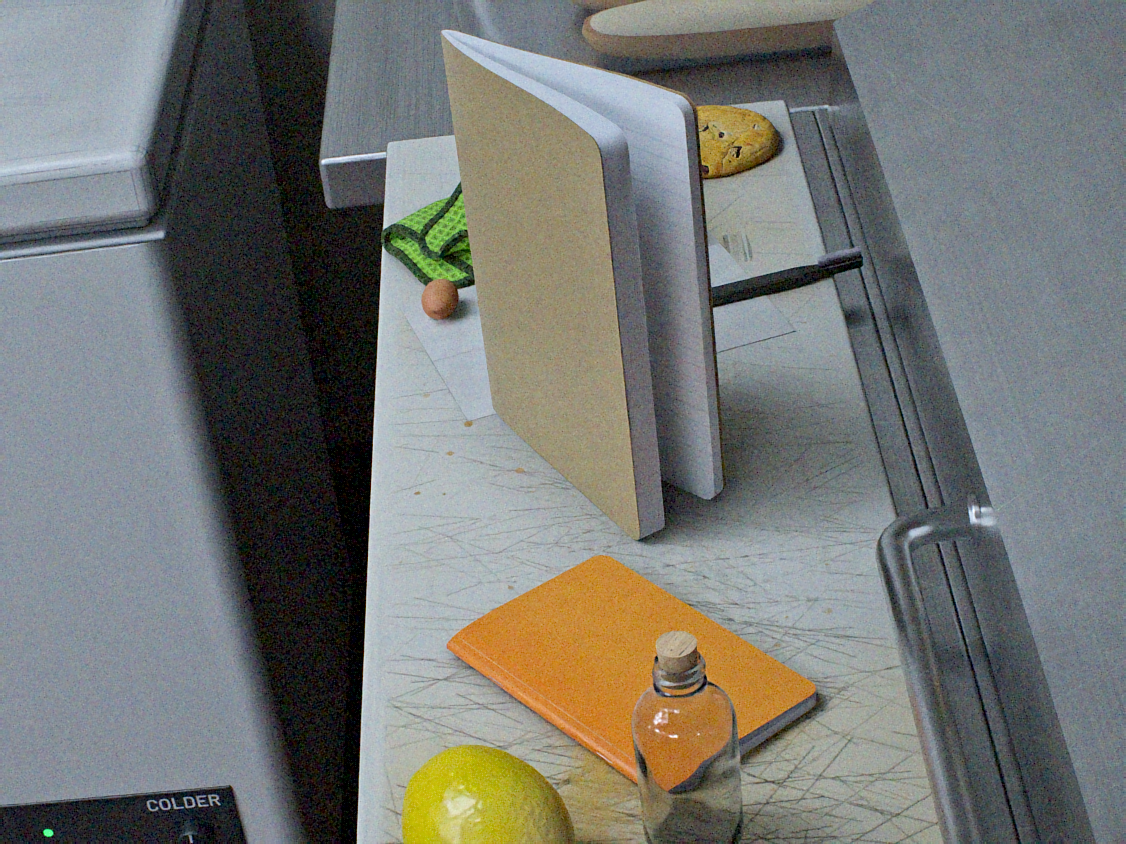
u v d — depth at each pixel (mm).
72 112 1694
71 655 1882
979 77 1279
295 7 2309
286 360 2231
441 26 1639
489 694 1019
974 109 1257
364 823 959
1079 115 1198
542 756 982
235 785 1967
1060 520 975
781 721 978
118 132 1657
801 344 1223
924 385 1158
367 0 1691
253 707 1922
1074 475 992
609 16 1568
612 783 964
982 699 1003
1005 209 1170
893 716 981
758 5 1560
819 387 1189
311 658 2178
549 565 1090
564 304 1070
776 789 951
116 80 1731
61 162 1635
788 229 1322
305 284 2488
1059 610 935
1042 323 1083
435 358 1246
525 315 1113
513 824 872
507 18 1639
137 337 1717
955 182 1212
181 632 1873
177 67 1788
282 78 2352
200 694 1910
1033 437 1025
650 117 1017
